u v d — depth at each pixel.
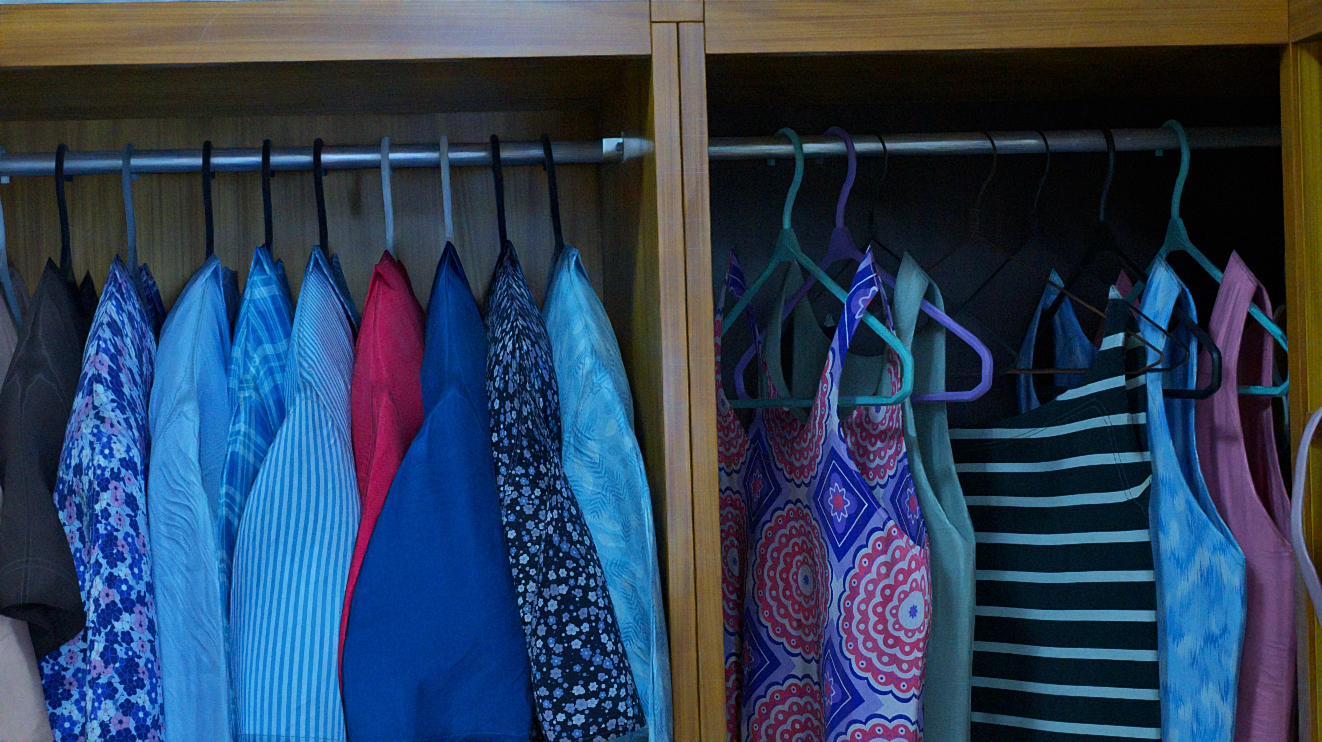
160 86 1.795
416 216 2.050
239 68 1.701
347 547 1.539
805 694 1.770
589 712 1.507
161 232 2.026
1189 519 1.692
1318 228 1.580
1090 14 1.562
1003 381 2.107
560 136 2.063
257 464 1.547
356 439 1.603
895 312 1.726
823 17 1.543
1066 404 1.742
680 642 1.534
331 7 1.508
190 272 2.029
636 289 1.712
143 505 1.538
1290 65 1.578
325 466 1.543
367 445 1.586
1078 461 1.734
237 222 2.033
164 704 1.543
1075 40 1.561
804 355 1.921
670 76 1.532
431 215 2.051
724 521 1.894
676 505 1.533
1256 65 1.887
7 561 1.476
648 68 1.559
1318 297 1.580
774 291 2.084
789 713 1.782
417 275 2.050
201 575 1.508
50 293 1.639
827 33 1.543
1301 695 1.595
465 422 1.562
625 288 1.814
